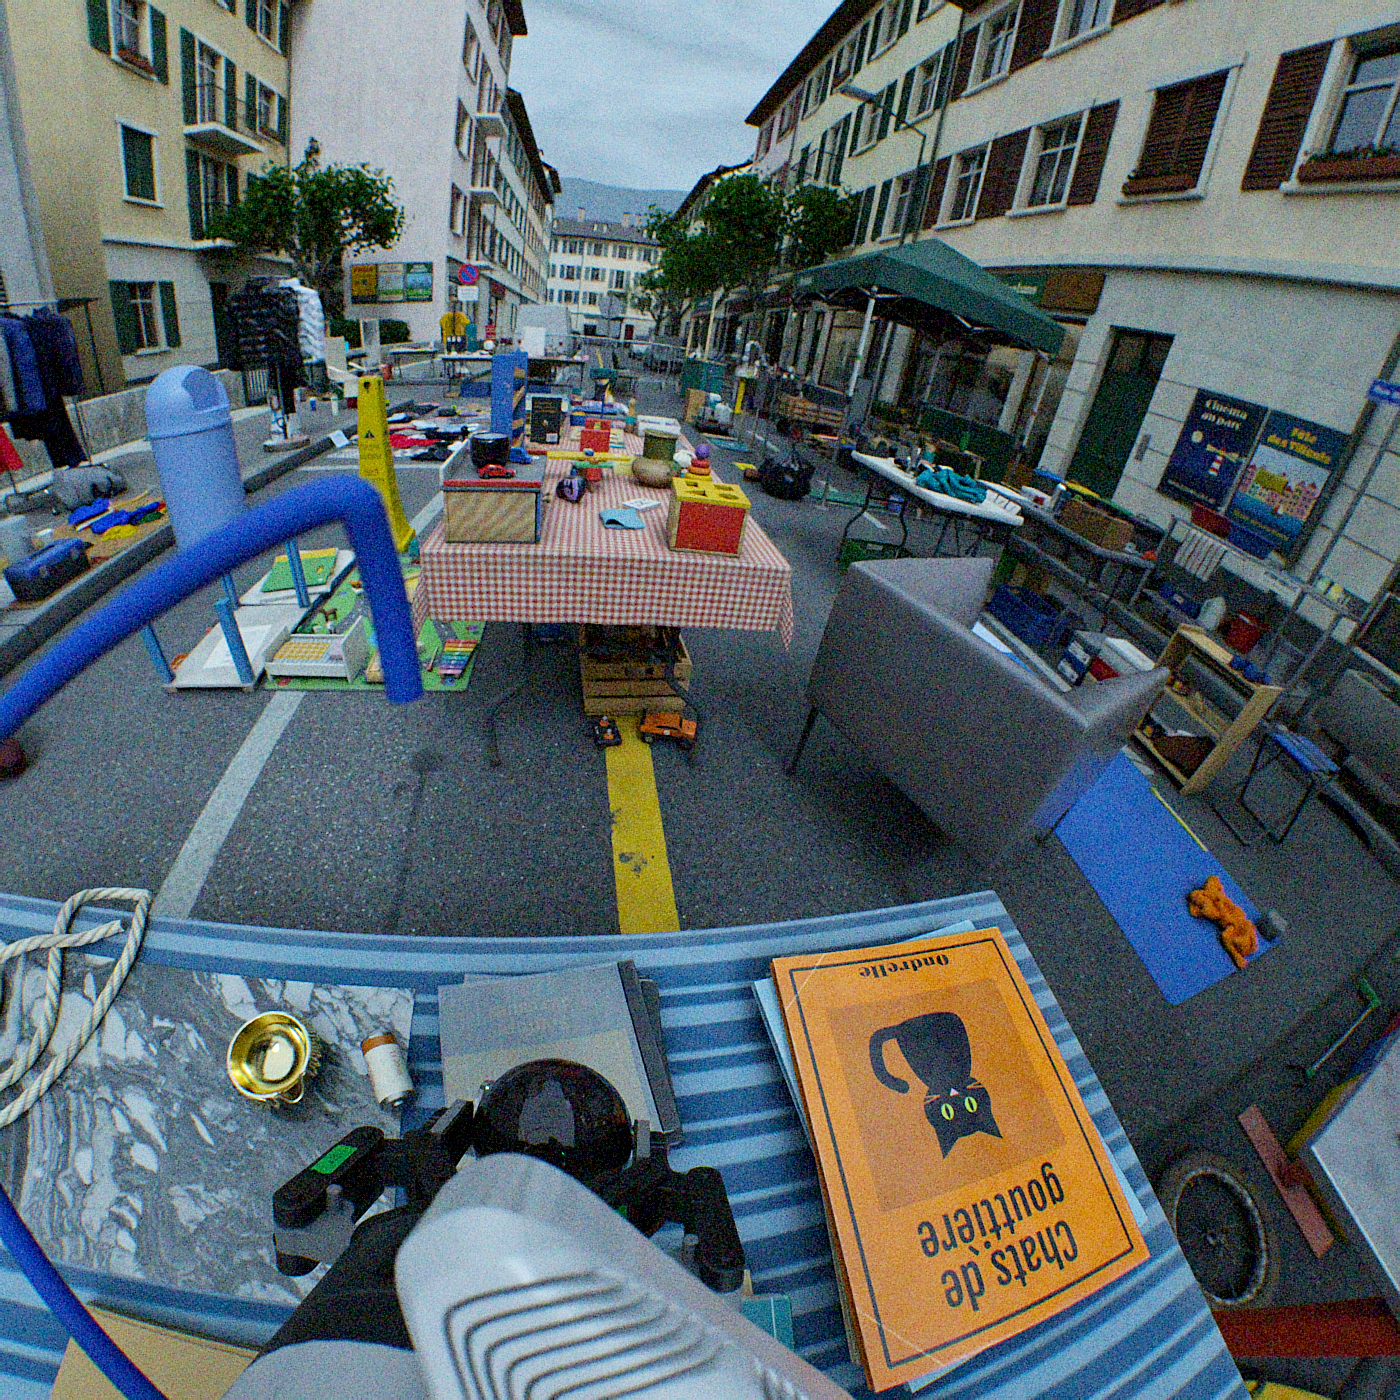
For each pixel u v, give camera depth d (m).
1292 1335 0.268
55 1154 0.173
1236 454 4.030
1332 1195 0.297
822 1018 0.343
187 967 0.306
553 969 0.386
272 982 0.320
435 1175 0.125
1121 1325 0.188
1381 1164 0.301
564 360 7.761
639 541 1.114
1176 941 1.294
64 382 2.346
